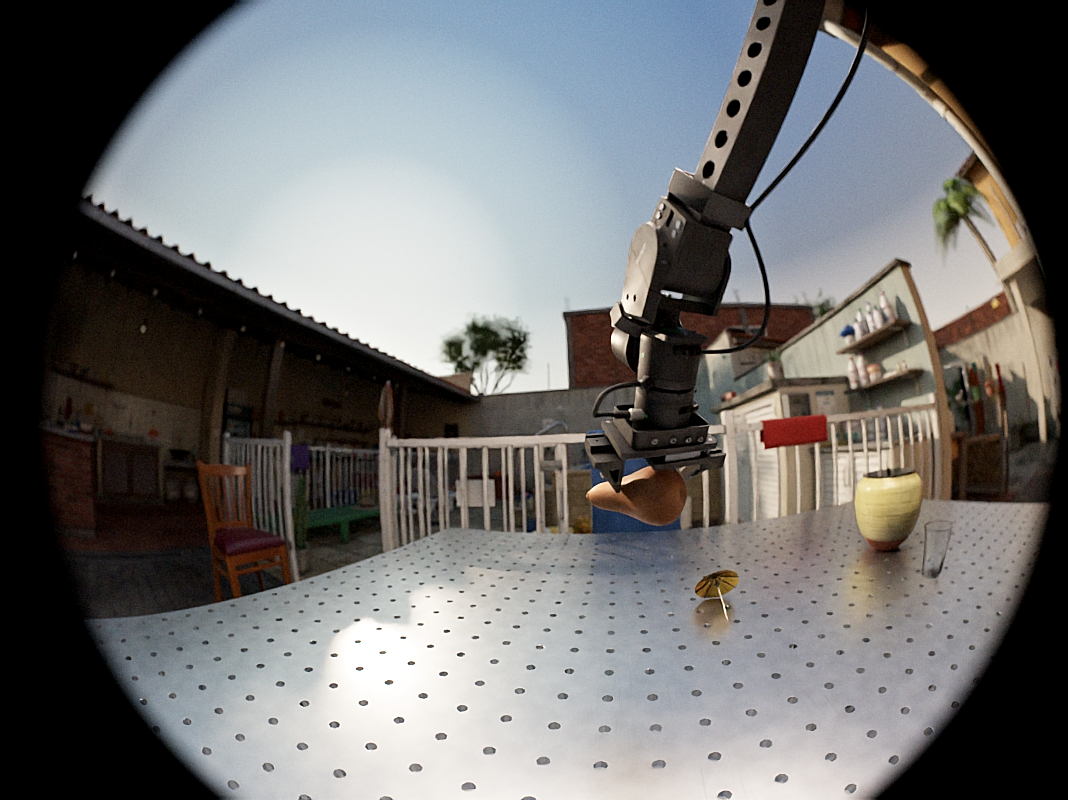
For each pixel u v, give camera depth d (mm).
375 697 194
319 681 186
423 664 278
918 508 274
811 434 987
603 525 1107
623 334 305
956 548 156
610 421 317
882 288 1131
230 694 87
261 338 4285
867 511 376
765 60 63
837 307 1677
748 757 92
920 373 902
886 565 282
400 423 5110
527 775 120
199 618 166
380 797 64
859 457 1200
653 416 264
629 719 187
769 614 318
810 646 206
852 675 118
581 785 107
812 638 219
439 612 434
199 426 2930
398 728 157
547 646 344
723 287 218
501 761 136
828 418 977
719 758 107
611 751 145
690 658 273
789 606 318
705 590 428
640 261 225
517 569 668
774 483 1926
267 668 164
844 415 956
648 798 82
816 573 386
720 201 160
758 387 2077
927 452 802
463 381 7948
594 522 1103
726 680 211
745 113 102
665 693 217
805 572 407
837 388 1727
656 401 257
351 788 61
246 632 207
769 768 68
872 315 1236
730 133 121
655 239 197
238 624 213
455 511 5045
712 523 3130
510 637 368
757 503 1006
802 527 672
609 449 308
